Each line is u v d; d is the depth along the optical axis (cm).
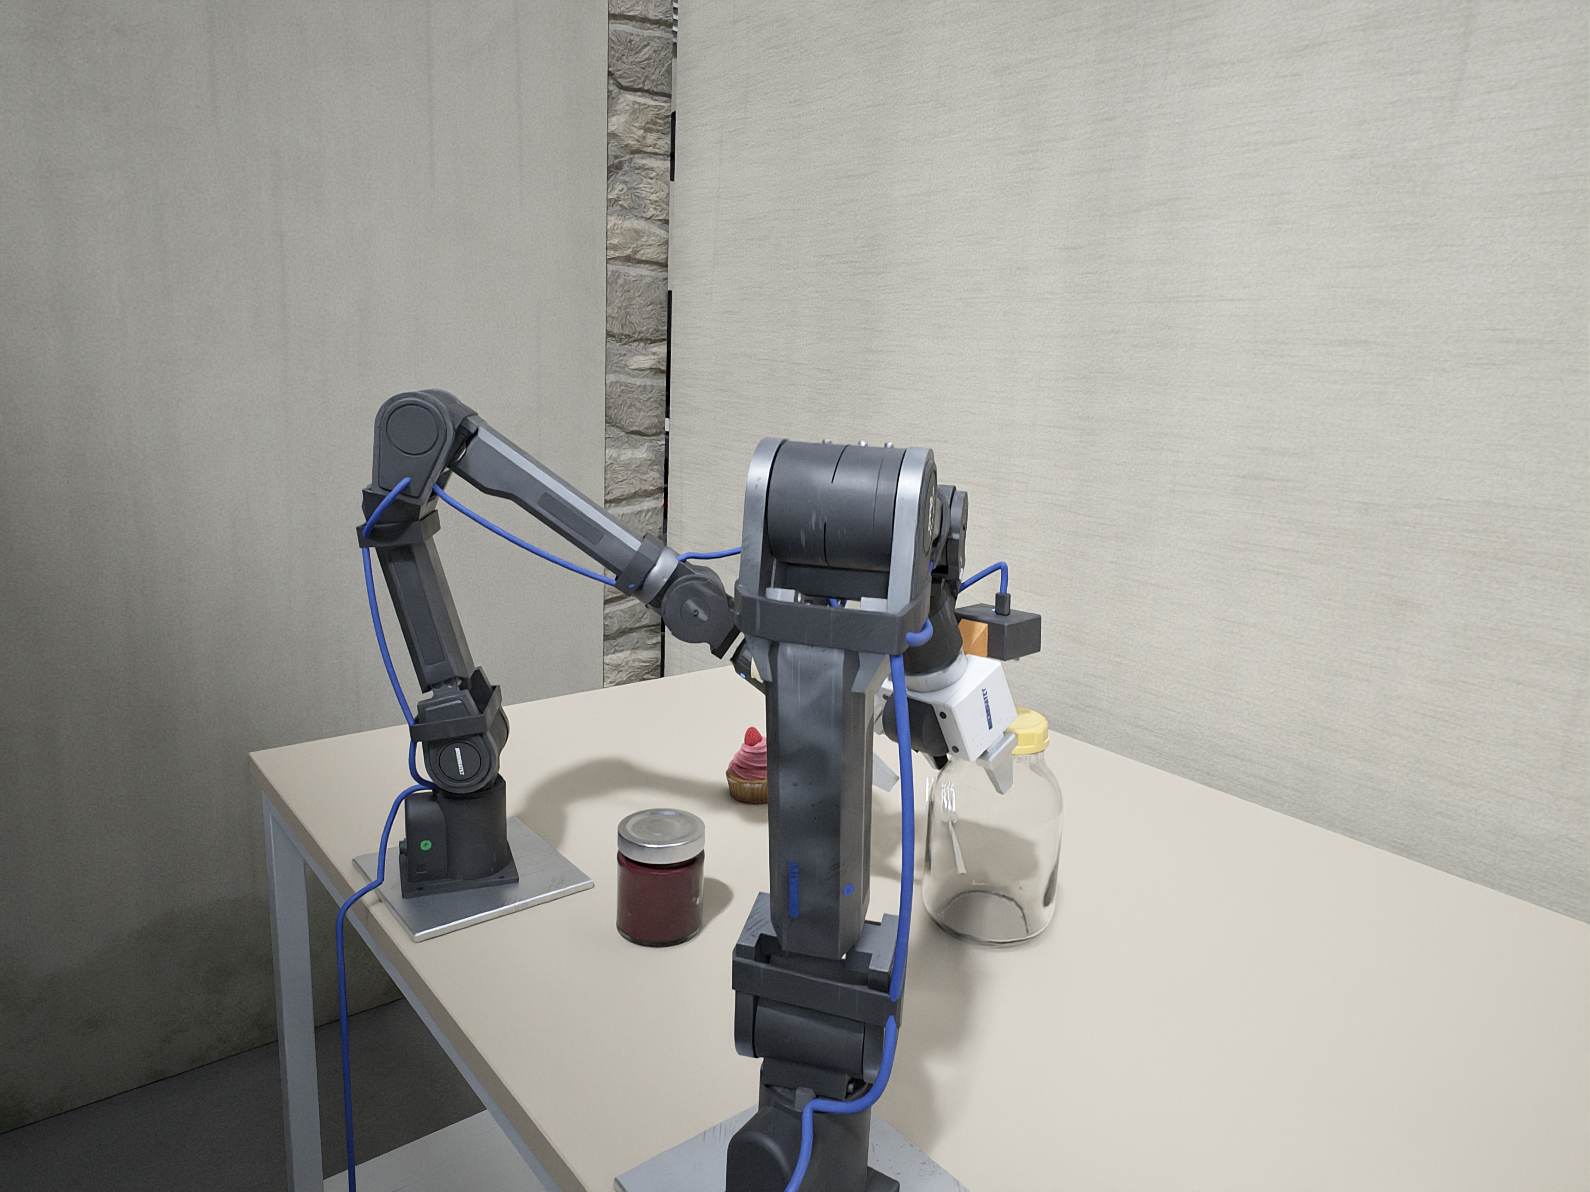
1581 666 104.4
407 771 120.9
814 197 186.2
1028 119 149.2
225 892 190.6
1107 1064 75.2
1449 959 91.3
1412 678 116.7
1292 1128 69.7
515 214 200.0
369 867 96.7
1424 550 114.5
